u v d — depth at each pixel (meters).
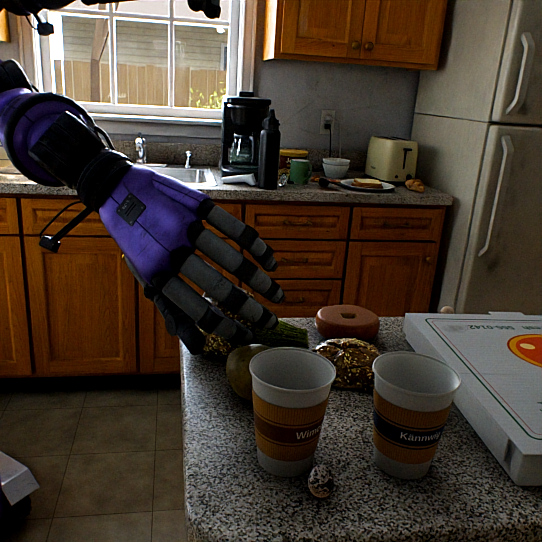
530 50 1.888
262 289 0.704
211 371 0.769
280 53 2.259
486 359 0.757
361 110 2.697
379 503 0.542
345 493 0.552
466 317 0.898
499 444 0.605
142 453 2.001
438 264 2.454
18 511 1.595
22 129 0.819
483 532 0.523
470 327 0.859
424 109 2.594
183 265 0.678
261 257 0.712
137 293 2.212
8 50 2.367
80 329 2.204
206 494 0.539
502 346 0.801
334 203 2.219
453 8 2.331
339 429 0.656
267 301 2.295
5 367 2.205
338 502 0.540
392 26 2.276
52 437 2.057
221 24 2.542
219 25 2.542
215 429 0.641
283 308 2.318
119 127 2.531
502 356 0.769
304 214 2.193
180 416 2.236
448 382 0.582
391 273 2.344
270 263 0.731
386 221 2.263
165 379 2.445
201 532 0.499
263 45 2.502
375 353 0.780
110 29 2.474
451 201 2.251
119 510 1.732
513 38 1.925
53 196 2.034
